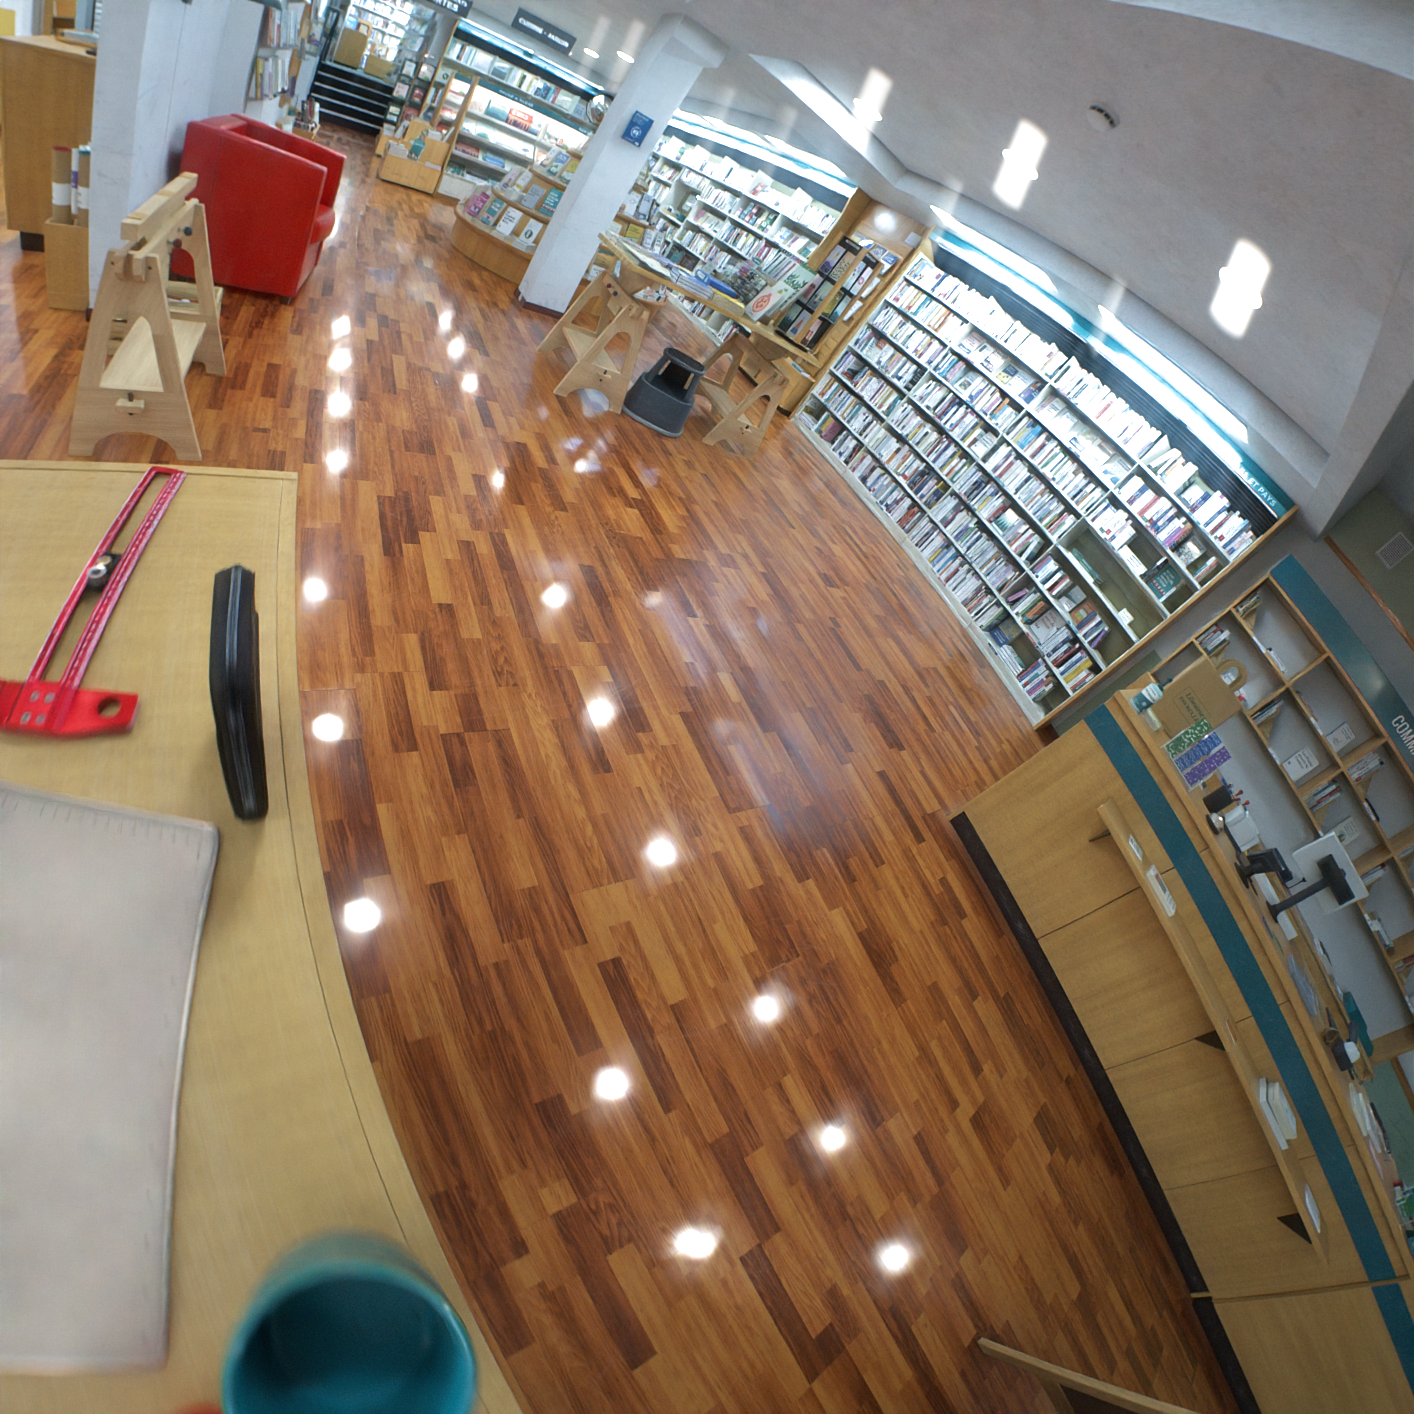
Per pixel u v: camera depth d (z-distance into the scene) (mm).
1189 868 1639
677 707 1896
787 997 1451
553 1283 765
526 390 2718
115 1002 221
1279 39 445
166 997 242
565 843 1384
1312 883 1590
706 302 2648
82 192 1014
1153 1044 1696
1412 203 495
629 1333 757
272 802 356
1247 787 2875
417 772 1266
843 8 1326
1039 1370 818
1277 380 1814
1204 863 1602
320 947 323
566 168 3553
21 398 1011
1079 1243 1357
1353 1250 995
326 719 1198
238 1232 196
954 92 1508
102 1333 124
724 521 2937
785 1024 1395
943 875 2155
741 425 3507
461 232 3730
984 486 3949
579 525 2213
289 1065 269
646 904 1405
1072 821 1981
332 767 1146
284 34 1594
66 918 224
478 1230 769
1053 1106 1703
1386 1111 1991
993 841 2232
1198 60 627
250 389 1625
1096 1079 1877
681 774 1731
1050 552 3623
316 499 1537
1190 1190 1496
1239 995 1474
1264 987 1407
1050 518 3581
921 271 4000
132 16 670
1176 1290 1394
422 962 1029
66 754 271
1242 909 1493
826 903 1734
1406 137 405
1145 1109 1686
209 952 276
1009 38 990
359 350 2150
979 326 3710
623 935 1319
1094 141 1208
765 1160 1129
